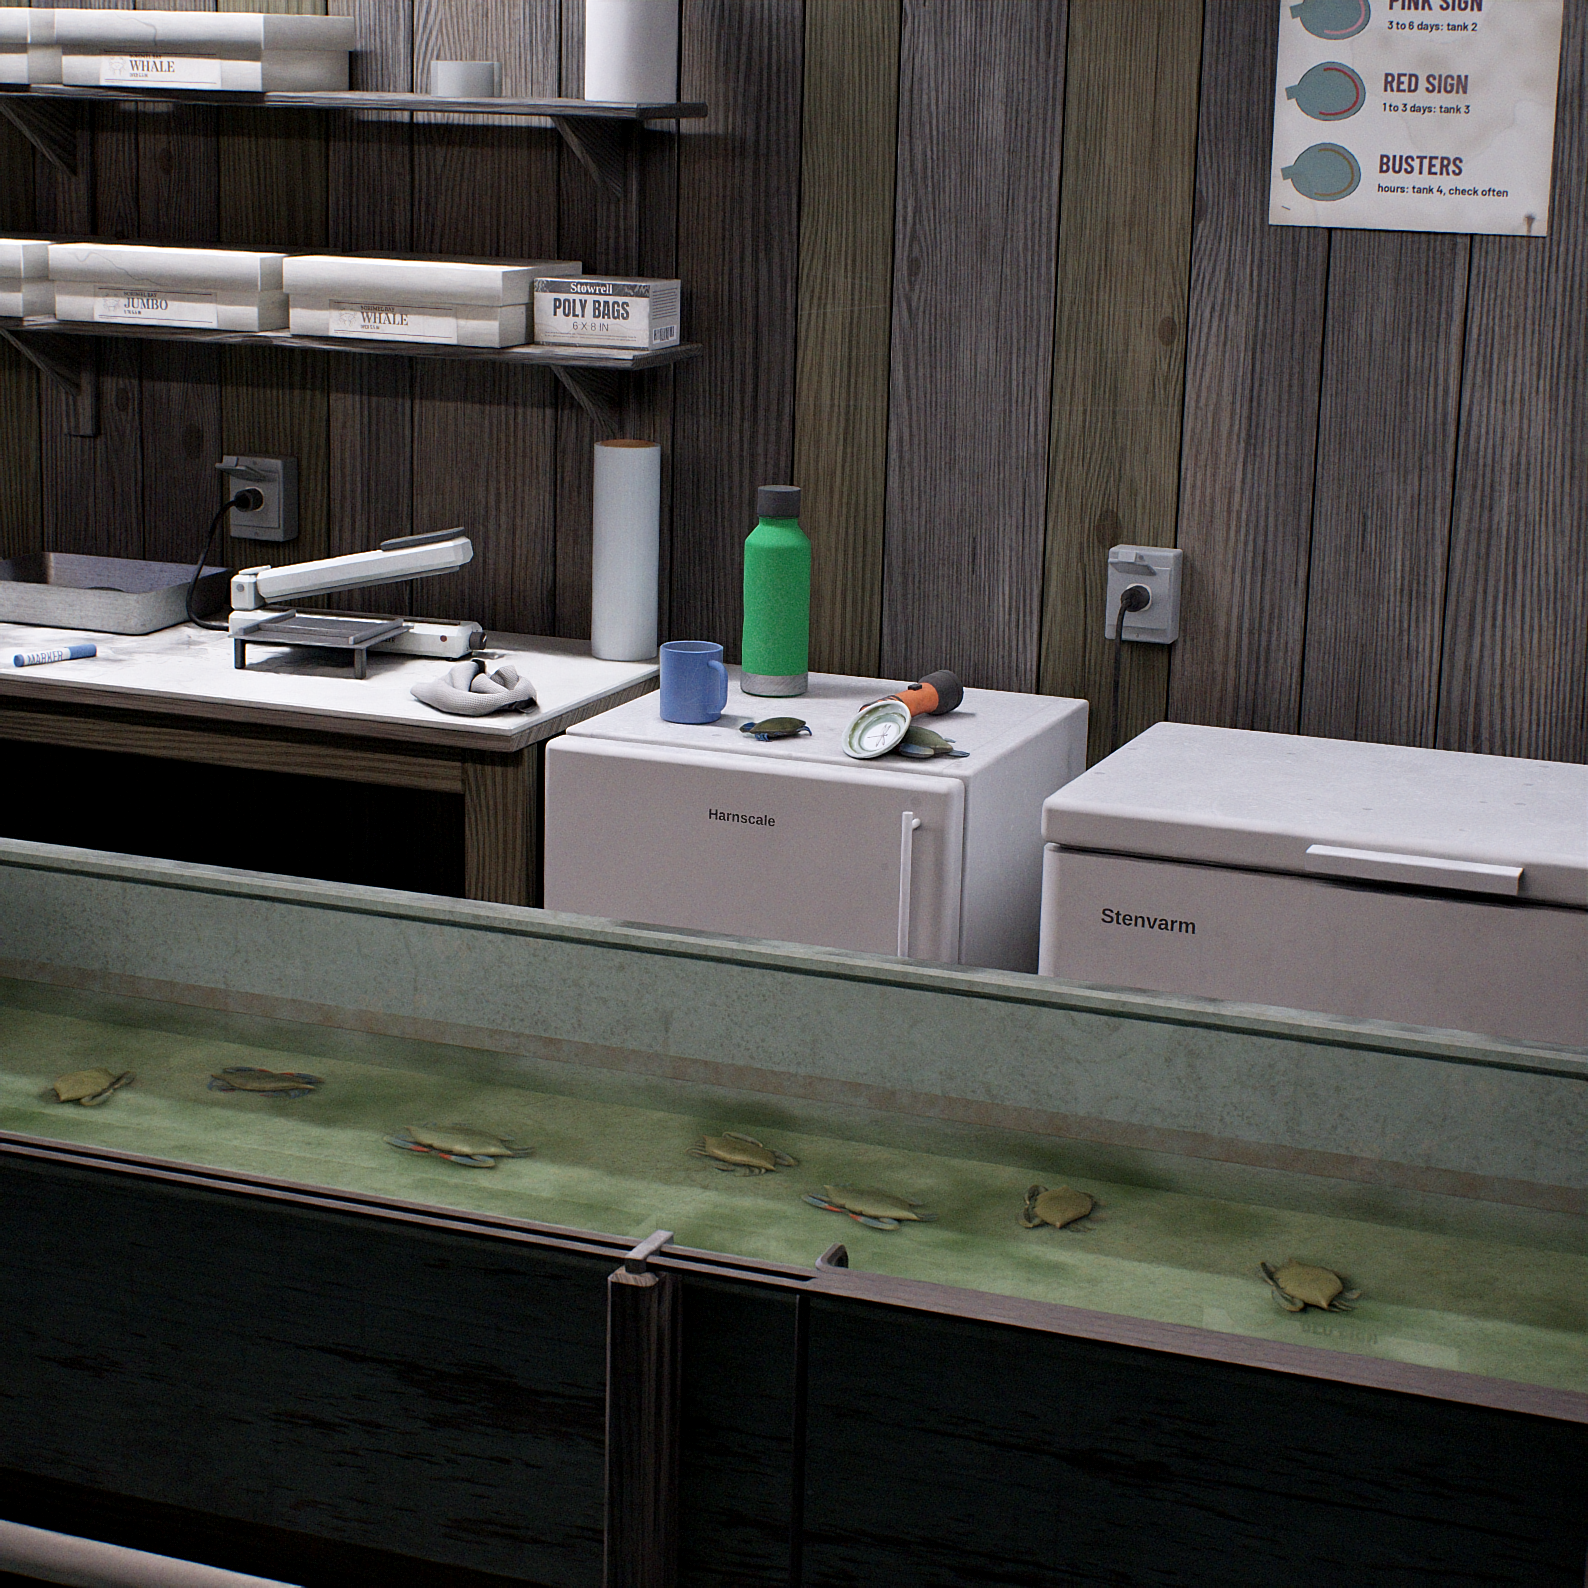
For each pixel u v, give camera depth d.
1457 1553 1.889
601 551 4.542
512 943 2.846
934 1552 2.016
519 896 4.213
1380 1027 2.573
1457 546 4.243
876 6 4.386
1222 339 4.302
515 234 4.651
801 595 4.365
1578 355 4.137
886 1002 2.724
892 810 3.944
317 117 4.730
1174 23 4.242
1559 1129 2.532
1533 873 3.642
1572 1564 1.864
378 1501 2.164
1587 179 4.089
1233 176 4.254
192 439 4.917
